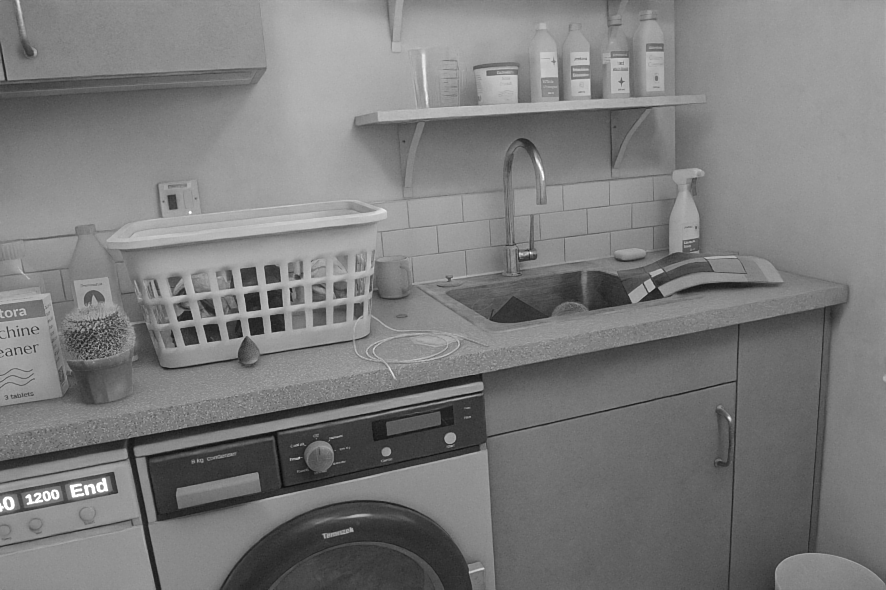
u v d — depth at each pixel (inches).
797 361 59.70
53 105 56.87
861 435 59.00
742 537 61.53
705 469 58.40
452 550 48.57
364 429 46.01
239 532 44.58
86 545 41.43
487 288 68.23
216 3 48.29
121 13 46.39
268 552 43.96
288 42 62.25
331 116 64.79
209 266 46.45
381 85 65.81
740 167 68.81
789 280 61.04
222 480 43.21
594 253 76.81
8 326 41.97
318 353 49.48
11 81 45.37
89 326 40.86
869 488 58.83
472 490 49.90
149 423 40.74
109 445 41.73
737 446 59.16
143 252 44.71
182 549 43.50
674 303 56.14
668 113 77.07
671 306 55.31
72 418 40.00
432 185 69.38
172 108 60.04
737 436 58.94
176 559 43.49
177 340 47.31
